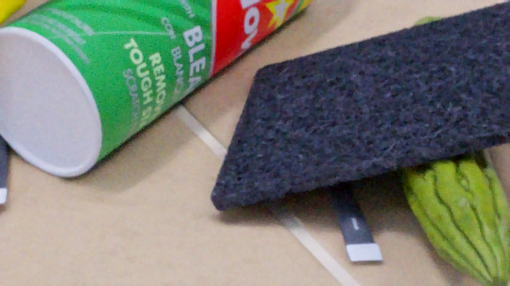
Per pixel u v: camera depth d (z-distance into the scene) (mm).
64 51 452
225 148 506
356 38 578
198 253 451
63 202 476
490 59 470
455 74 468
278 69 538
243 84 545
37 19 464
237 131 500
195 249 453
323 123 477
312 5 604
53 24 460
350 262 446
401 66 492
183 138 511
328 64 521
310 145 464
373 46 520
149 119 493
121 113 467
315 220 466
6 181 479
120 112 467
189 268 444
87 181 487
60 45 453
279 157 467
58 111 471
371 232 460
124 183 486
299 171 450
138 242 456
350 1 608
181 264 446
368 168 437
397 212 470
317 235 459
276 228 462
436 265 444
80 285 436
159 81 482
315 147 461
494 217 409
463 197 415
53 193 481
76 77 450
